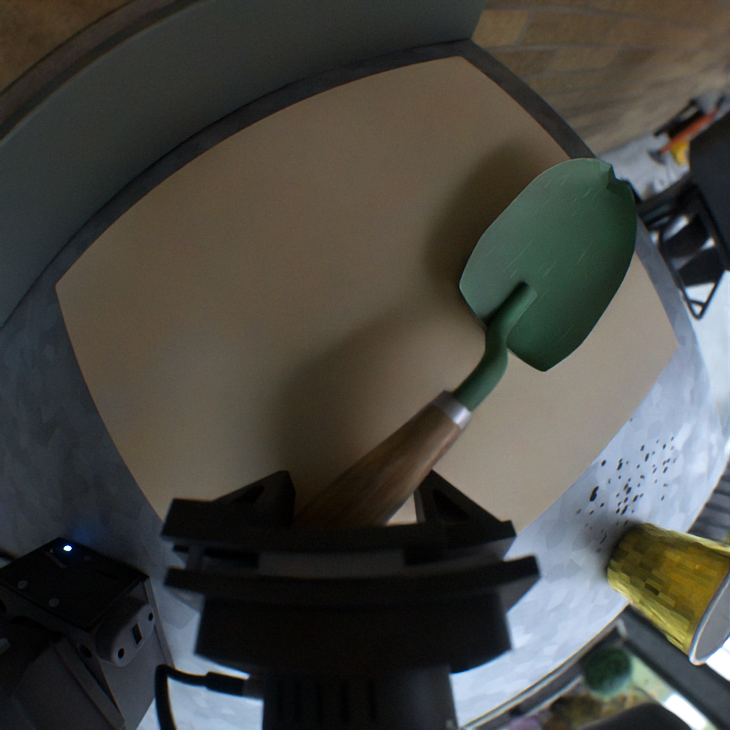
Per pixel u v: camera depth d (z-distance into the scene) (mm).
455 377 160
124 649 86
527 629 159
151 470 145
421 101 169
